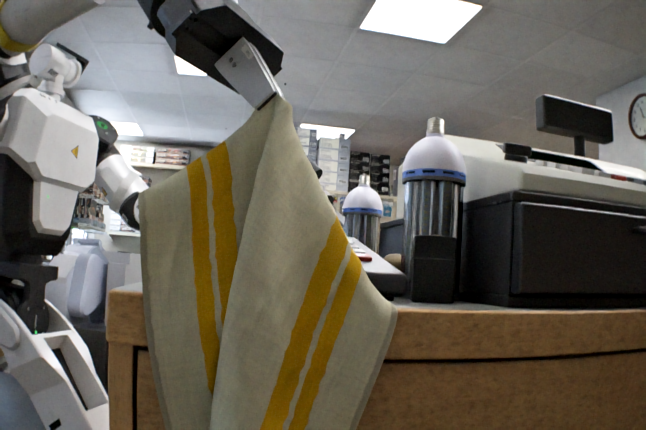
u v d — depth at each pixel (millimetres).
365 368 353
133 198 1055
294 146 380
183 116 5459
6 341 827
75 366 936
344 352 352
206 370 339
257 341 328
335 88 4358
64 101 4694
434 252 466
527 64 3430
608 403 409
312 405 338
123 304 334
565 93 3874
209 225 358
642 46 2764
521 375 394
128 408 339
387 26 3114
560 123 805
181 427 333
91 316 2831
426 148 518
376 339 356
